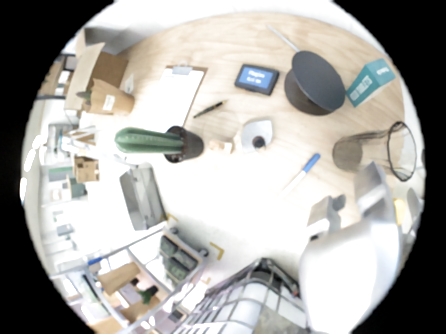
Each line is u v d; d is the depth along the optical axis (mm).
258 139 309
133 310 738
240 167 365
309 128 282
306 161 293
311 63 200
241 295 857
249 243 1293
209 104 387
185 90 416
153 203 1680
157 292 974
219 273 1498
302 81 201
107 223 3079
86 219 3225
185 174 449
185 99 418
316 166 284
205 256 1435
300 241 1076
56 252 1518
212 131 391
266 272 1138
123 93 496
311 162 278
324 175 277
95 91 355
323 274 64
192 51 396
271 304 767
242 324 552
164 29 460
